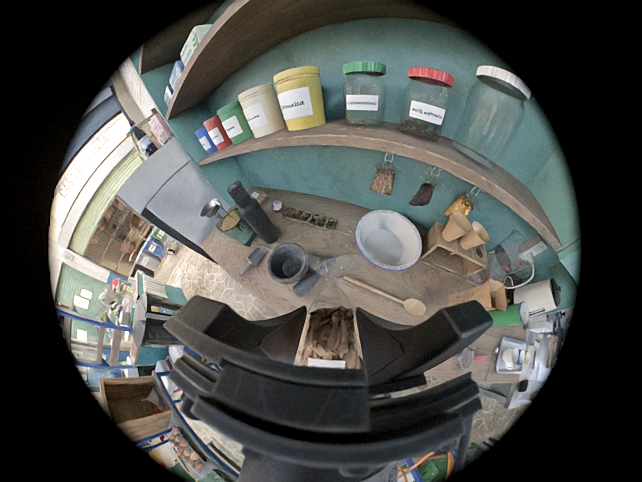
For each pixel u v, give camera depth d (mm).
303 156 439
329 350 102
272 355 54
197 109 262
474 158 104
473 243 208
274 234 482
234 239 516
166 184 390
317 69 114
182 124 251
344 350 100
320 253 454
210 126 263
